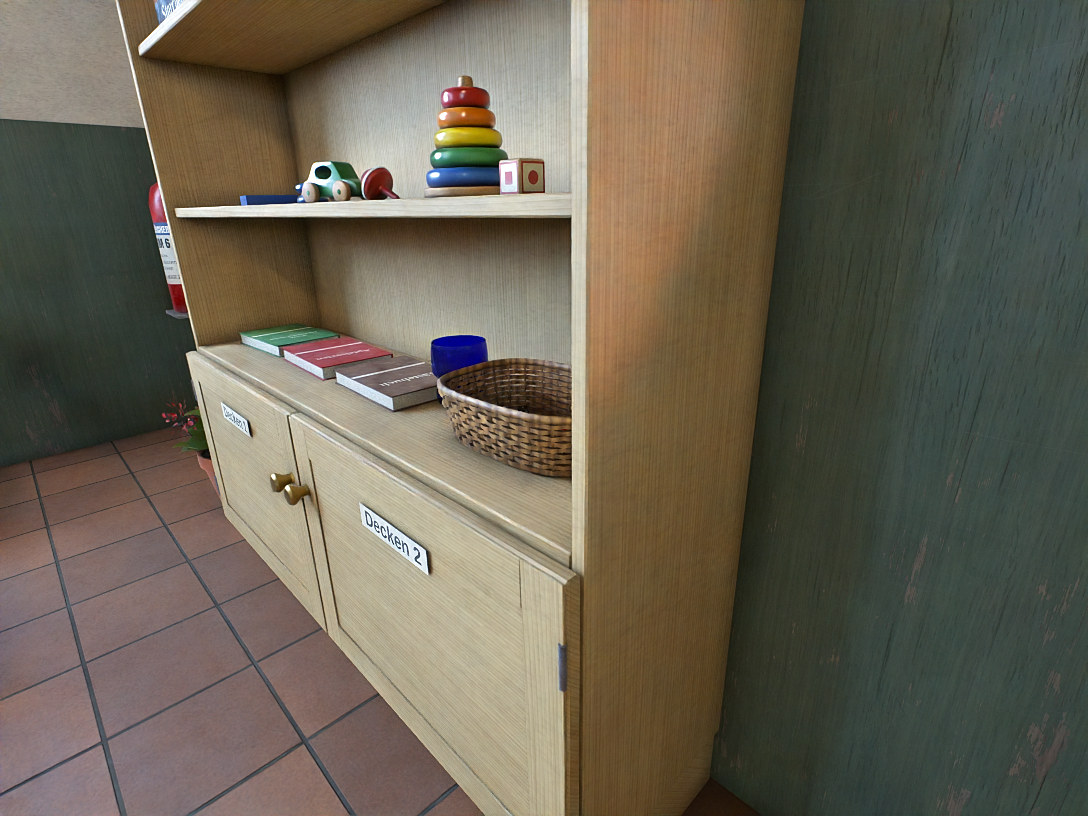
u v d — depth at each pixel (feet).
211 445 4.368
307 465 2.843
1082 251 1.408
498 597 1.832
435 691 2.408
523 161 1.768
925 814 2.069
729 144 1.591
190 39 3.263
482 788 2.284
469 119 2.107
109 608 4.125
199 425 5.111
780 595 2.278
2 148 5.903
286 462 3.085
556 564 1.632
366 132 3.556
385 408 2.816
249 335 4.154
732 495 2.171
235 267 4.263
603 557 1.633
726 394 1.937
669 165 1.423
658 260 1.484
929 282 1.653
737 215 1.712
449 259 3.262
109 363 6.962
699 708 2.454
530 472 2.117
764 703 2.472
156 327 7.216
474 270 3.121
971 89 1.481
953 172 1.550
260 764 2.939
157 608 4.115
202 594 4.255
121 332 6.974
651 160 1.369
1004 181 1.480
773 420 2.111
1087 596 1.572
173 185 3.879
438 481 2.072
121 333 6.976
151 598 4.223
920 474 1.798
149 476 6.182
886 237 1.702
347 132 3.721
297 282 4.605
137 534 5.069
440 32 2.838
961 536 1.758
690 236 1.562
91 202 6.495
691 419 1.807
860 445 1.908
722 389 1.908
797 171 1.835
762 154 1.731
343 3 2.742
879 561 1.959
